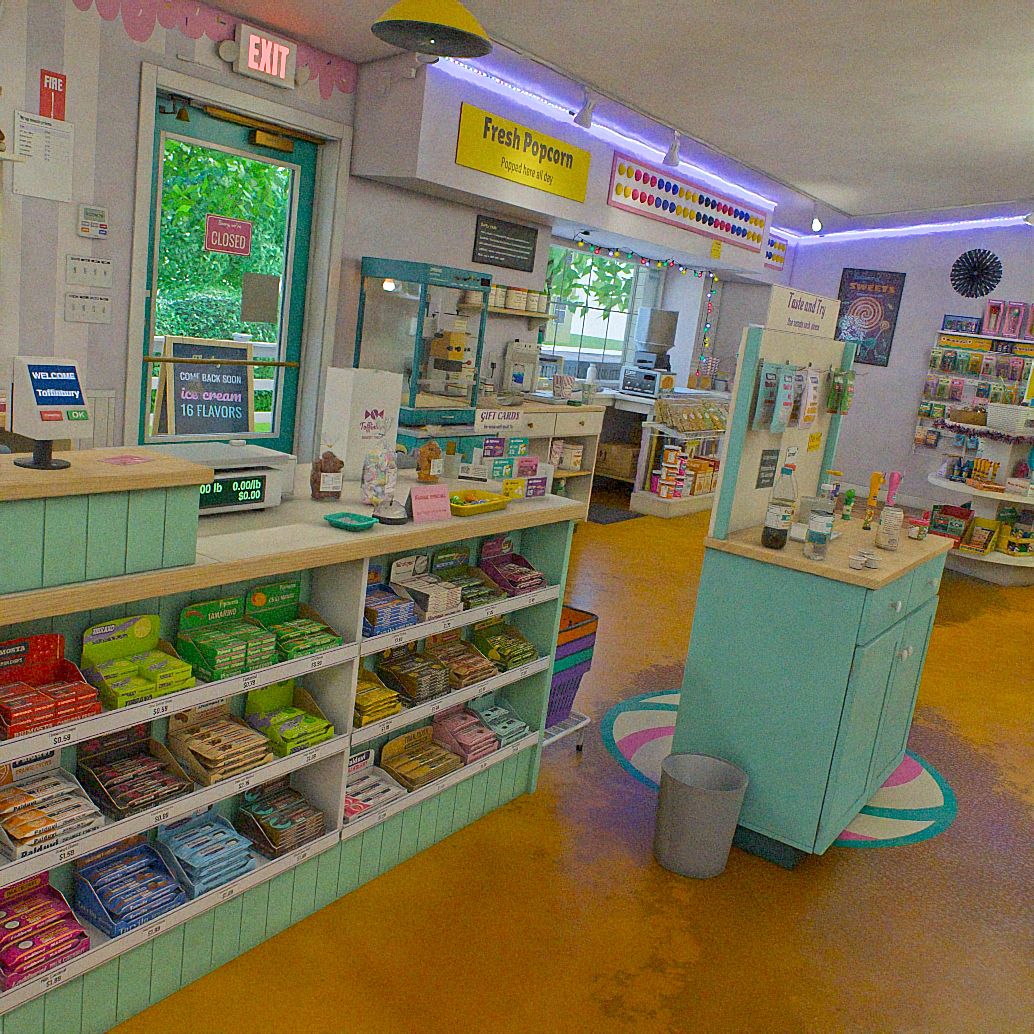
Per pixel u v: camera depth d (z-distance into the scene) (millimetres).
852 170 7531
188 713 2099
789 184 8002
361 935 2331
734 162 7272
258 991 2106
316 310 5354
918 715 4256
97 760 1941
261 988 2116
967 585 6909
